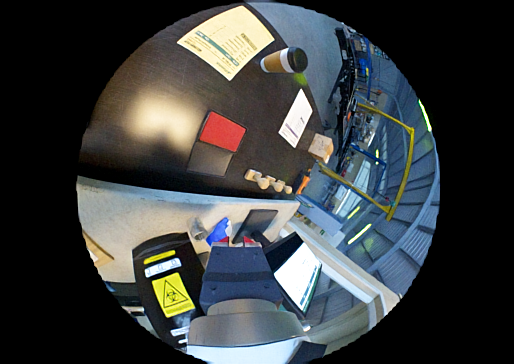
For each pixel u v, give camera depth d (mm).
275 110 303
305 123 440
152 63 58
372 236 3164
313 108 424
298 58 128
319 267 329
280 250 289
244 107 238
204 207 215
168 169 194
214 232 255
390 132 4261
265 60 163
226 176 317
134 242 118
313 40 825
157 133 144
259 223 400
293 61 129
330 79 1797
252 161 356
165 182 200
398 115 2658
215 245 134
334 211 11654
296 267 263
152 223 142
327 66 1456
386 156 5385
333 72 1711
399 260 927
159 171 180
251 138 306
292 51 113
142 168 149
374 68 1895
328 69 1536
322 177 5693
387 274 995
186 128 181
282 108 315
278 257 259
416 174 1699
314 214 3058
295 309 139
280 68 163
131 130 102
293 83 278
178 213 177
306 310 141
